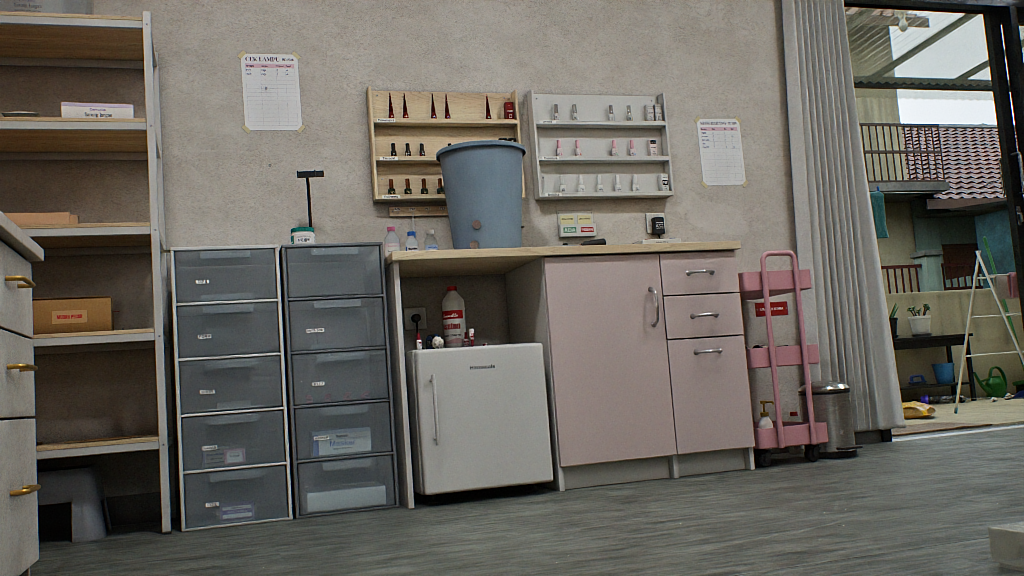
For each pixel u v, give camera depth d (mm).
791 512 2422
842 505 2473
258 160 3547
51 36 3157
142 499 3295
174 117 3476
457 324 3491
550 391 3322
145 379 3343
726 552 1961
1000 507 2256
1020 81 4665
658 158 3971
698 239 4055
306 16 3665
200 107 3508
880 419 4156
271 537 2686
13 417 1850
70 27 3096
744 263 4107
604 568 1893
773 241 4163
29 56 3316
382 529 2677
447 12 3838
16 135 3087
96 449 2897
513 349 3242
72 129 2986
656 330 3428
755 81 4231
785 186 4214
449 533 2507
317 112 3634
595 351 3349
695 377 3452
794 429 3561
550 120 3846
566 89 3954
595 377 3337
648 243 3565
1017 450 3459
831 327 4134
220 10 3571
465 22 3856
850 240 4202
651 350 3413
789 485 2960
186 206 3452
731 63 4205
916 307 7288
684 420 3419
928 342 6975
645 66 4076
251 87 3570
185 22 3527
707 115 4138
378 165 3669
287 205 3560
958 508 2288
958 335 7030
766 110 4231
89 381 3289
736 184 4140
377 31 3742
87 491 2960
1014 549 1778
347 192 3632
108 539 2912
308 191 3468
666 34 4125
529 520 2633
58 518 3212
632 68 4057
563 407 3289
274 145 3571
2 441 1734
